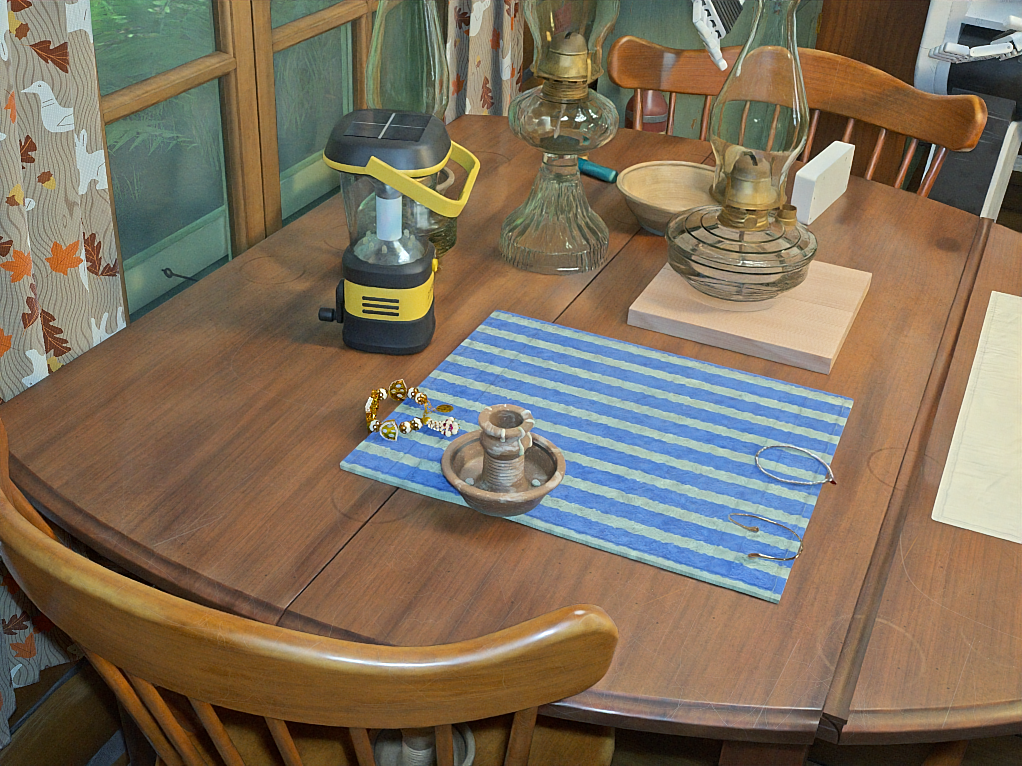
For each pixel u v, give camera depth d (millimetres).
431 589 944
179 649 750
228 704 776
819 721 856
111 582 752
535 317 1335
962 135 1687
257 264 1416
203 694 777
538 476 1053
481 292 1381
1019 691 880
